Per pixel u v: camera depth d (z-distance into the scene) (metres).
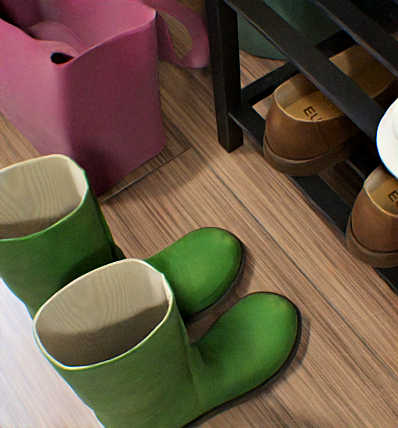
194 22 0.893
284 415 0.655
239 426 0.653
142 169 0.795
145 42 0.675
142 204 0.774
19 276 0.516
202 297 0.689
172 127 0.819
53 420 0.668
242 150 0.797
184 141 0.809
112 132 0.721
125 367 0.447
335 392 0.661
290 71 0.761
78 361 0.523
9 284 0.532
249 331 0.656
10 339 0.711
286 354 0.662
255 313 0.666
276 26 0.579
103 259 0.563
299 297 0.710
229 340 0.648
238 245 0.711
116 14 0.720
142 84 0.702
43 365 0.695
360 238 0.618
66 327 0.485
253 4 0.593
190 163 0.794
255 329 0.658
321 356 0.679
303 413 0.654
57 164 0.521
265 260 0.732
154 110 0.743
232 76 0.698
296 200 0.762
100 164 0.744
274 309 0.666
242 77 0.847
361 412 0.650
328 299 0.706
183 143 0.808
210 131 0.813
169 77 0.855
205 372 0.597
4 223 0.544
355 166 0.695
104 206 0.776
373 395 0.657
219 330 0.655
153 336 0.445
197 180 0.783
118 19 0.719
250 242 0.743
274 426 0.651
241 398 0.652
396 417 0.645
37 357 0.700
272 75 0.760
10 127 0.838
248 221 0.755
